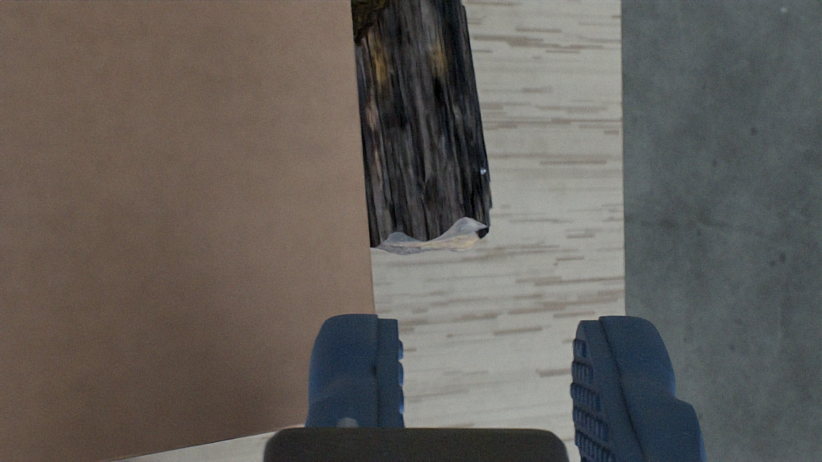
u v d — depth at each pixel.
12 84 0.257
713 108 1.590
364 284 0.289
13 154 0.257
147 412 0.268
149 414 0.268
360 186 0.289
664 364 0.239
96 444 0.264
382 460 0.150
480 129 0.352
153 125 0.269
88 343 0.263
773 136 1.630
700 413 1.583
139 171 0.267
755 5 1.617
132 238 0.267
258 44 0.278
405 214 0.337
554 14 0.406
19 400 0.257
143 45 0.268
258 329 0.278
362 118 0.334
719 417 1.595
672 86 1.563
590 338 0.242
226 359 0.275
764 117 1.624
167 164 0.270
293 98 0.282
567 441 0.408
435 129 0.337
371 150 0.335
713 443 1.591
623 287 0.417
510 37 0.399
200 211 0.273
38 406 0.259
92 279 0.263
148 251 0.268
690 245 1.576
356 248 0.288
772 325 1.630
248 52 0.277
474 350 0.394
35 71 0.258
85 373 0.263
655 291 1.554
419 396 0.386
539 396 0.404
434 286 0.388
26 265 0.258
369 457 0.151
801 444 1.650
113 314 0.265
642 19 1.544
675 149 1.566
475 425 0.394
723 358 1.598
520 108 0.401
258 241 0.278
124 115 0.266
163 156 0.269
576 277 0.410
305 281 0.283
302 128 0.283
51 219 0.260
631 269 1.539
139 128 0.267
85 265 0.263
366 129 0.334
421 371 0.386
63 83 0.261
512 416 0.400
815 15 1.658
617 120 0.416
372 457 0.151
